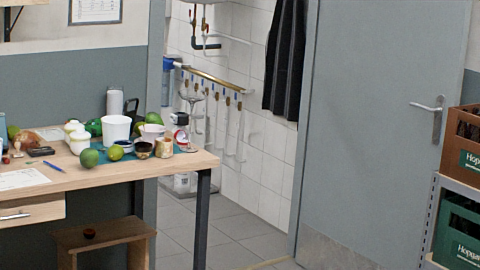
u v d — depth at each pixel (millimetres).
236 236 4275
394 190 3337
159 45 3161
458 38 2944
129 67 3122
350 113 3521
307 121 3839
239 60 4554
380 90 3343
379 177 3408
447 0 2966
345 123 3557
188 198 4771
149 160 2677
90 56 3005
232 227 4391
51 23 2868
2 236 2987
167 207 4605
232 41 4592
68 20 2901
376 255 3474
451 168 2902
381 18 3285
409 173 3251
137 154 2660
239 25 4514
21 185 2352
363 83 3427
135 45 3110
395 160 3314
